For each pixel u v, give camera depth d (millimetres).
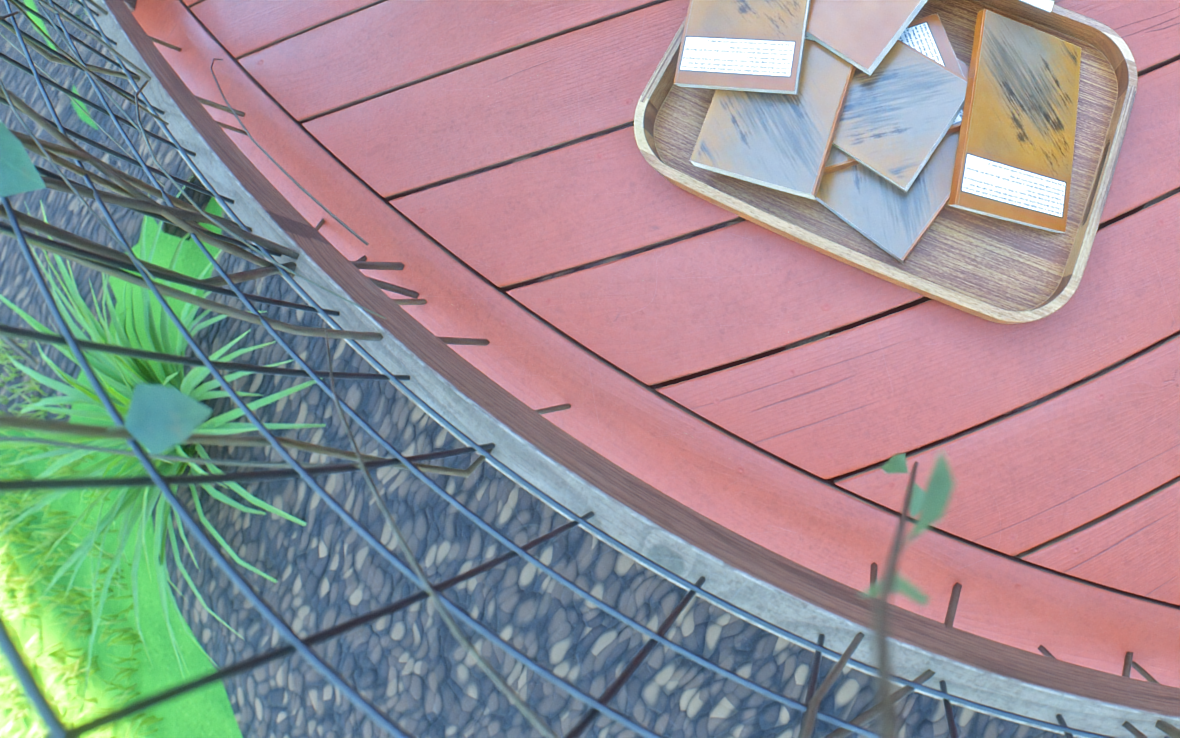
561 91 785
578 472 461
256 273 437
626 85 791
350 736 592
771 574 443
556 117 769
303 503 802
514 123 764
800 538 568
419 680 681
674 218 720
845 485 595
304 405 893
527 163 743
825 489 592
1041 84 749
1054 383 643
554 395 624
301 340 950
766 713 709
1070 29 801
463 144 749
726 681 742
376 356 482
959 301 638
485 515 844
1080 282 692
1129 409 627
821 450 611
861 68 728
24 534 595
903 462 362
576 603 790
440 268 678
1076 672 422
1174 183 741
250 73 779
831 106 713
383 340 489
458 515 838
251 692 591
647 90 735
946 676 383
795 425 623
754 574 429
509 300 670
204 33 806
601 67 800
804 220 711
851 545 565
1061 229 693
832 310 679
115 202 321
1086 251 660
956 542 567
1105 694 383
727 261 700
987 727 701
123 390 759
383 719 129
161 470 735
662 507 482
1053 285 680
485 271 681
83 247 256
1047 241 702
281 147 732
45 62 1187
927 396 639
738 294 684
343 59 795
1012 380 645
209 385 753
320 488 243
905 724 708
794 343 684
